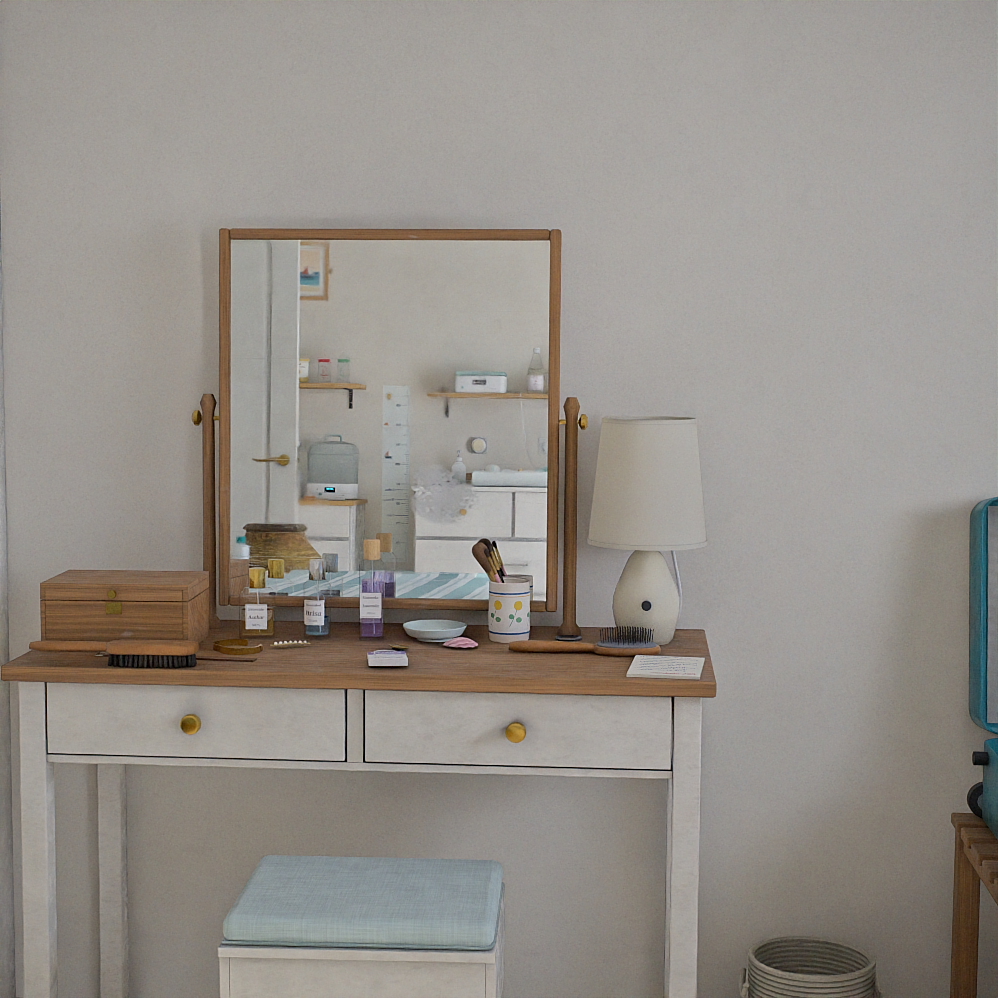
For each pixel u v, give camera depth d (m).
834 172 2.864
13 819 3.080
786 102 2.860
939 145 2.847
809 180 2.869
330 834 3.036
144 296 2.975
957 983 2.780
